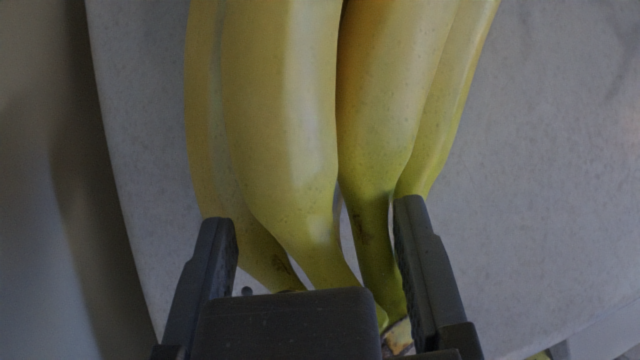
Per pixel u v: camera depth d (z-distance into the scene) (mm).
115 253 265
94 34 201
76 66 260
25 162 190
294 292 68
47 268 190
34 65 210
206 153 151
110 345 229
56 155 220
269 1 108
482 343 195
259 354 59
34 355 162
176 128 199
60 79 238
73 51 259
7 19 187
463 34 153
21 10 201
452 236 194
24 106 196
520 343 194
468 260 194
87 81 273
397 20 122
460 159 193
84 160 251
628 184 188
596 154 189
